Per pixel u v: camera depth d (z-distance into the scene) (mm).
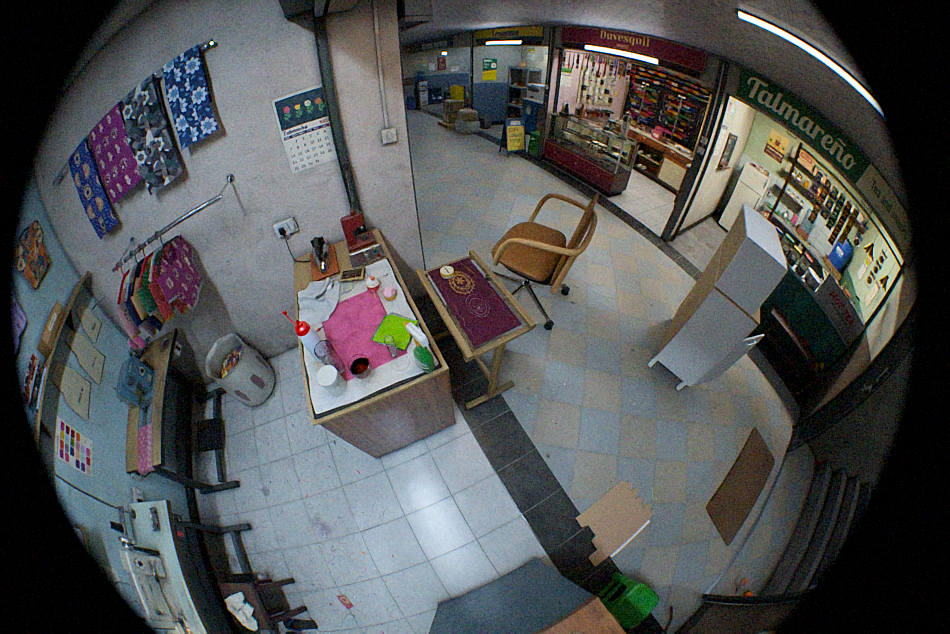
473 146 4982
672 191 4039
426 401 1160
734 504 938
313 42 772
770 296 1746
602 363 1879
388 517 1214
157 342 1054
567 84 3590
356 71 982
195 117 627
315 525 1117
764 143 2202
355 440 1120
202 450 1154
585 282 2444
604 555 989
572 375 1828
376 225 1666
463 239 2870
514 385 1796
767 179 2177
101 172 355
